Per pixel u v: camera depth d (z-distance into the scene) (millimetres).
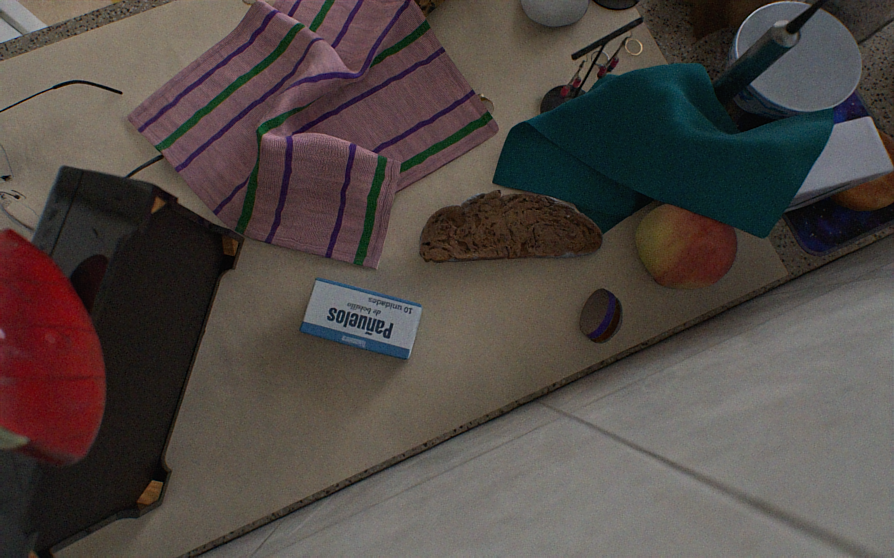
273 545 333
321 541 292
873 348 213
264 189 443
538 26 504
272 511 411
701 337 390
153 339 363
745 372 257
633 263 458
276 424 424
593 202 464
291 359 435
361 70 460
